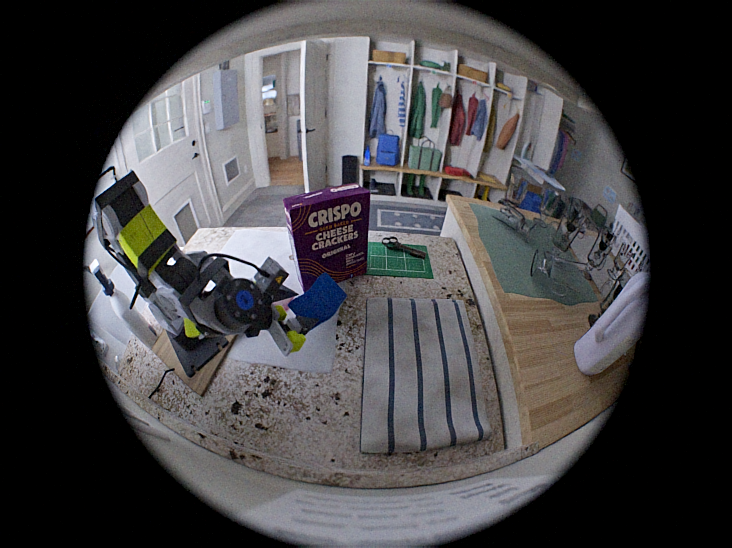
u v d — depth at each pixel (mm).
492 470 184
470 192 2686
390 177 2983
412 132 2446
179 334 323
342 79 2036
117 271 612
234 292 232
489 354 418
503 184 2541
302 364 394
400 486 178
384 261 604
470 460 243
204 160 1740
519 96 1704
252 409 317
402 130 2408
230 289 229
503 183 2545
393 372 389
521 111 1779
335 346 428
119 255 187
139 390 260
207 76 1210
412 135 2487
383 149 2354
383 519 72
